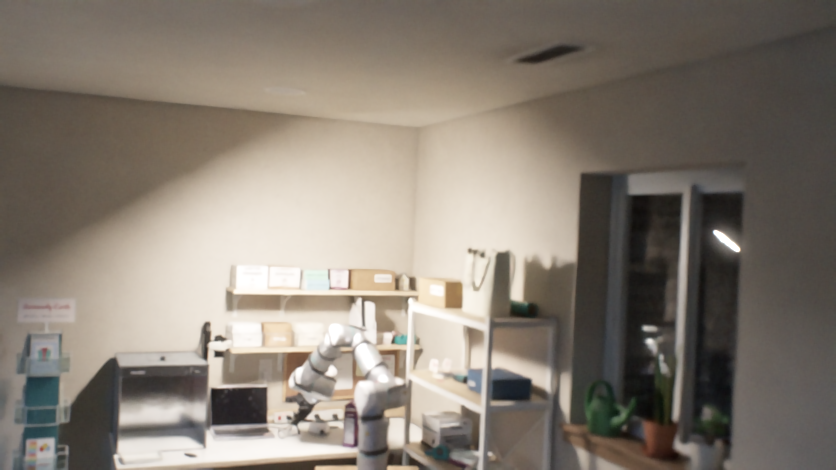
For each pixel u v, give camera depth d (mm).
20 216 3936
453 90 3459
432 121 4474
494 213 3887
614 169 3051
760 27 2239
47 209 3983
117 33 2666
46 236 3984
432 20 2321
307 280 4313
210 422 4217
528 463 3522
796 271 2279
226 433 4121
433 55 2785
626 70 2890
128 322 4145
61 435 4031
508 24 2327
